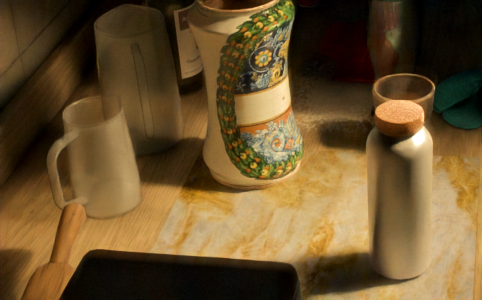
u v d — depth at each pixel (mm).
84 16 1711
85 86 1660
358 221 1275
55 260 1159
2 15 1436
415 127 1073
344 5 1870
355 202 1312
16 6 1478
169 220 1307
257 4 1344
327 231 1261
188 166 1420
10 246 1284
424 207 1121
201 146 1465
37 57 1557
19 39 1493
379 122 1080
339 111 1524
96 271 698
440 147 1414
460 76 1497
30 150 1492
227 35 1231
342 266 1198
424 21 1784
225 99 1300
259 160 1328
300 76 1634
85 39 1679
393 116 1080
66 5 1657
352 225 1268
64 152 1479
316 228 1268
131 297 671
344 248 1228
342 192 1334
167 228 1292
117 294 675
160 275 689
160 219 1312
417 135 1085
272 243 1248
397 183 1094
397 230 1127
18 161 1454
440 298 1134
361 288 1160
